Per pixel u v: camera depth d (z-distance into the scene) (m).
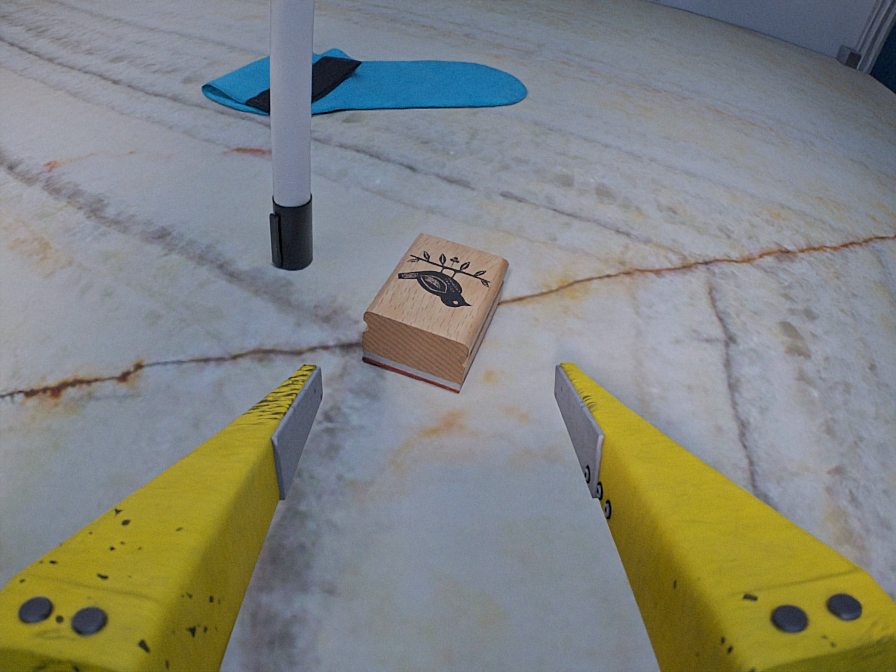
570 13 0.618
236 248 0.259
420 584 0.168
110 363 0.205
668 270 0.291
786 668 0.051
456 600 0.166
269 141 0.328
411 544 0.176
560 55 0.498
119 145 0.312
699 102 0.475
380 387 0.216
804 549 0.068
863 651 0.051
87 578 0.062
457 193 0.311
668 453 0.100
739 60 0.619
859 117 0.579
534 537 0.183
